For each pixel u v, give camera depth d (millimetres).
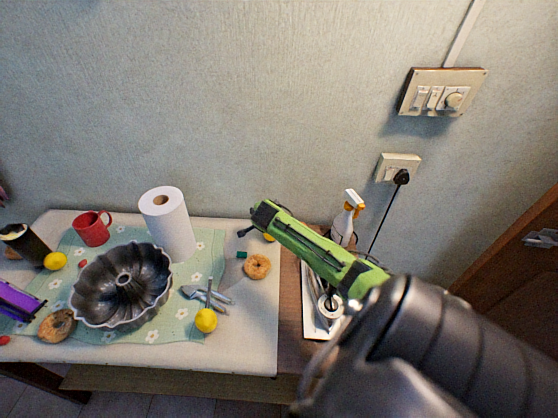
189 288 800
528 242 763
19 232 794
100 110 780
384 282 204
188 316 766
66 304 793
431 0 560
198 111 761
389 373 146
